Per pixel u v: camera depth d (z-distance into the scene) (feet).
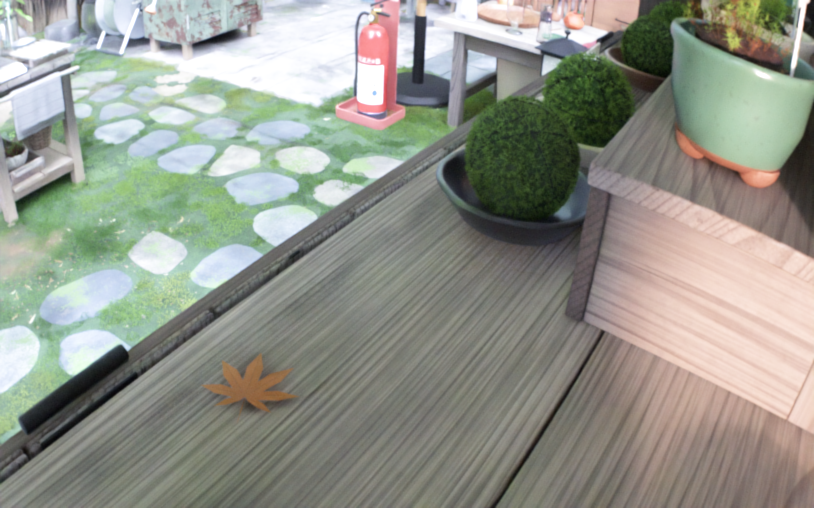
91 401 0.992
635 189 0.970
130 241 6.617
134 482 0.879
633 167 0.995
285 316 1.160
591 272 1.096
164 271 6.229
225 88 10.010
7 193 6.812
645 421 0.972
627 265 1.051
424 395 1.019
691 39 0.900
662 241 0.990
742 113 0.880
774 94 0.836
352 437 0.954
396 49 8.704
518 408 0.998
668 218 0.966
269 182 7.576
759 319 0.926
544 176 1.261
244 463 0.914
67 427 0.945
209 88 10.030
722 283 0.947
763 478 0.869
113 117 9.171
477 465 0.915
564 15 11.985
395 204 1.460
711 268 0.951
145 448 0.927
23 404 4.818
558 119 1.288
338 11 13.875
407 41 12.106
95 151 8.310
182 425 0.964
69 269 6.262
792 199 0.959
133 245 6.582
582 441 0.945
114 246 6.571
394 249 1.324
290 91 9.878
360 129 8.735
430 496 0.875
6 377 5.074
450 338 1.121
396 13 8.431
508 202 1.318
